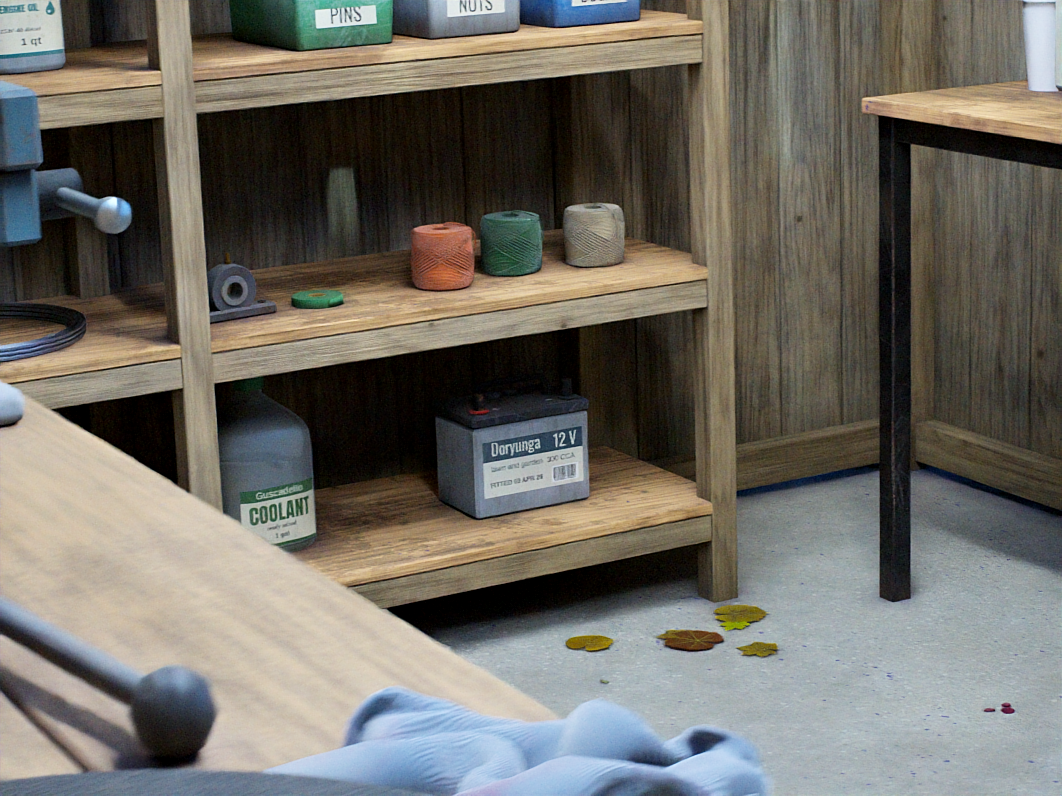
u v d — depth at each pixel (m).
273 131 3.817
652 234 4.189
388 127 3.911
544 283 3.606
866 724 3.296
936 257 4.401
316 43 3.383
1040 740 3.219
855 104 4.342
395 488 3.905
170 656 0.970
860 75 4.335
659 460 4.272
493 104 3.994
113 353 3.258
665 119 4.158
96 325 3.434
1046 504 4.167
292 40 3.384
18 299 3.670
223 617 1.014
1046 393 4.195
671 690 3.445
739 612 3.745
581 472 3.788
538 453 3.744
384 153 3.917
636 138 4.137
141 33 3.684
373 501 3.839
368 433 3.998
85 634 0.999
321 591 1.042
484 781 0.731
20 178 1.575
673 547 3.747
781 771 3.151
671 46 3.576
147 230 3.748
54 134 3.649
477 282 3.631
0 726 0.905
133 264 3.748
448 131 3.964
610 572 3.966
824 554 4.017
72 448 1.286
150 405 3.805
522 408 3.724
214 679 0.943
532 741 0.823
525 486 3.744
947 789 3.076
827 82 4.304
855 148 4.360
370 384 3.983
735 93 4.216
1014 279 4.224
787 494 4.357
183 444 3.336
